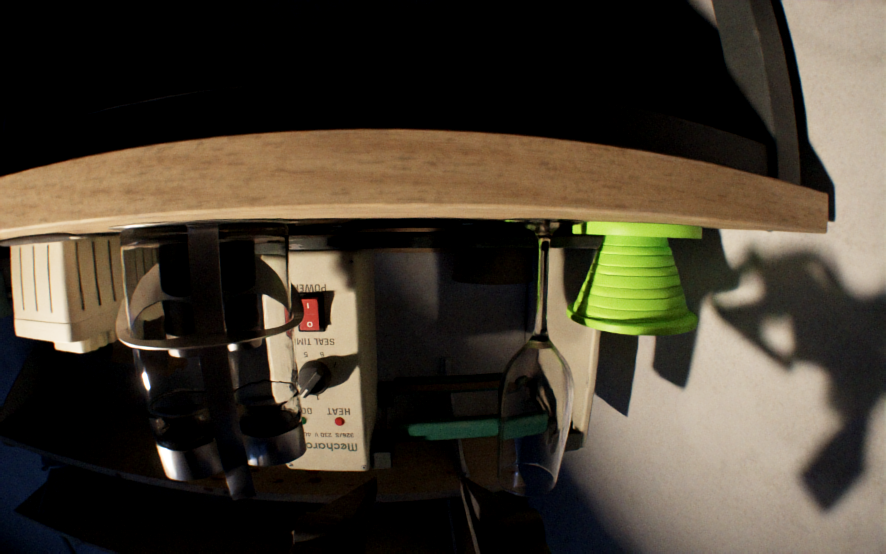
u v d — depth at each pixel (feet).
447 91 0.497
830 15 0.449
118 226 0.527
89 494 2.339
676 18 1.051
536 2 2.290
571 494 1.991
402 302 2.735
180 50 2.247
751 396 0.861
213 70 2.321
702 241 1.114
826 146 0.584
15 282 0.717
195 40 2.256
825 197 0.546
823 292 0.632
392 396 1.783
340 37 2.434
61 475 2.243
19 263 0.716
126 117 0.429
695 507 1.006
